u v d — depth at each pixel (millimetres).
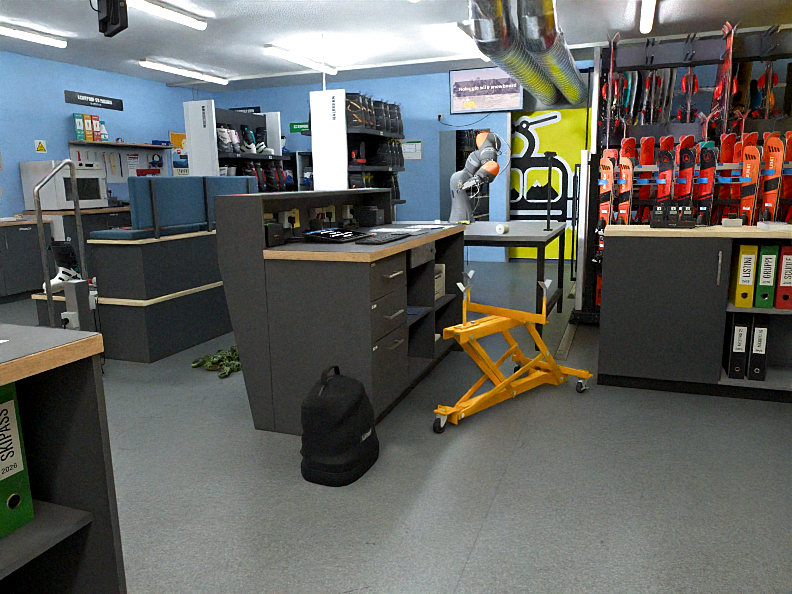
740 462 2470
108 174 7808
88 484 1294
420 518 2107
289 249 2681
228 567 1860
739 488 2266
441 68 7960
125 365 3967
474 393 3320
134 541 2006
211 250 4571
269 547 1957
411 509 2165
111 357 4108
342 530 2044
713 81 7164
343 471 2328
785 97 6021
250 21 5460
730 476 2357
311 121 6100
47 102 6961
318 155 6141
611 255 3209
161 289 4096
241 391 3426
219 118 6900
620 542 1947
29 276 6336
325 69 7500
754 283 3112
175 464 2550
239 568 1854
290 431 2824
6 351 1103
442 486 2323
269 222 2848
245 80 8590
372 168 6307
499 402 3179
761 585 1733
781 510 2114
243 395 3361
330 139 6062
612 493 2248
